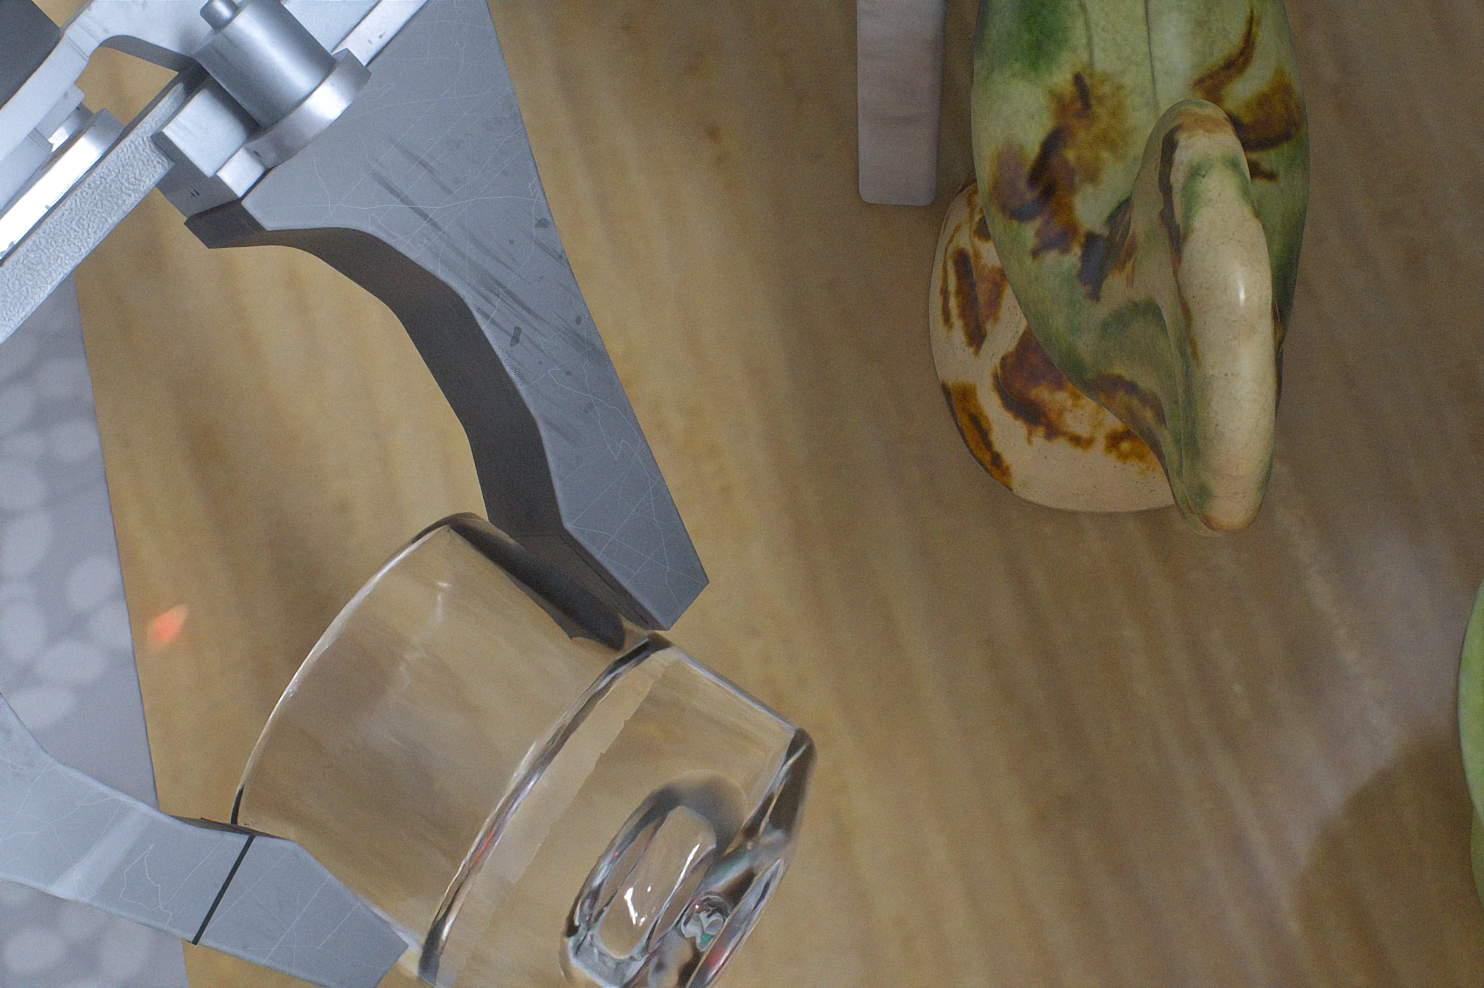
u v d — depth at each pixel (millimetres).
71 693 478
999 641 473
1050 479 474
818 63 510
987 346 471
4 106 329
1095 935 456
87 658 480
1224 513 370
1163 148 369
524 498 382
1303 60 506
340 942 358
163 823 349
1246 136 407
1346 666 469
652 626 382
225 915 352
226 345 497
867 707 470
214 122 356
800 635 475
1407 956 453
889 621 475
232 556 484
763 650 474
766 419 488
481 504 485
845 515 481
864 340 492
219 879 352
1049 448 470
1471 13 507
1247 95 409
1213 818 461
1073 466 471
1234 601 473
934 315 488
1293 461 481
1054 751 466
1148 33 407
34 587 484
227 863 352
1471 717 377
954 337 479
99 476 490
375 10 364
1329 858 458
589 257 499
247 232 362
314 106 347
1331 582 474
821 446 486
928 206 500
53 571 485
